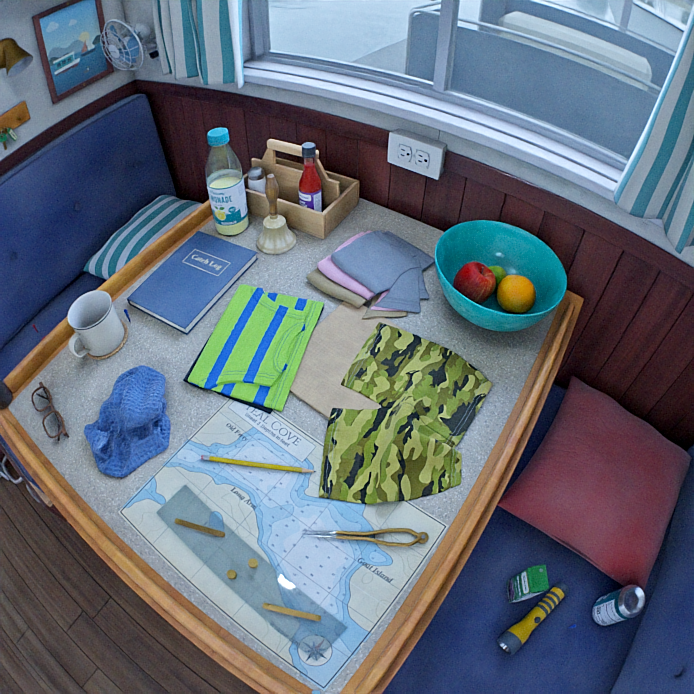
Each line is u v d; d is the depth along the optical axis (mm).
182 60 906
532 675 678
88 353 776
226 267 886
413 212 1027
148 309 822
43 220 1072
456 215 965
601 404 902
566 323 796
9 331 1100
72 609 1115
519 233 852
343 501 637
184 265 891
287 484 650
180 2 778
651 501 753
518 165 797
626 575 714
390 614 541
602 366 990
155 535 594
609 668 658
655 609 673
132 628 1108
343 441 689
